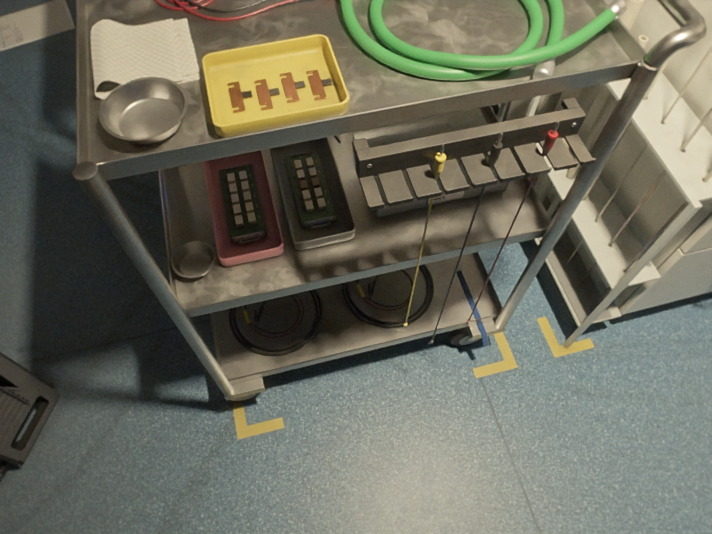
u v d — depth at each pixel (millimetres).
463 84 637
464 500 1200
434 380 1336
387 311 1262
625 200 1207
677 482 1215
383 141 1051
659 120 939
